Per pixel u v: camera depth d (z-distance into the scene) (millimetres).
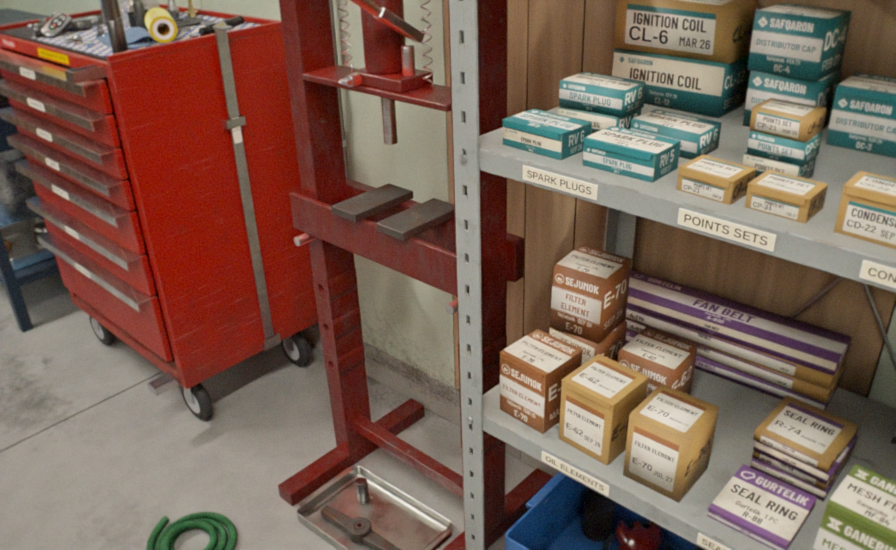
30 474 1841
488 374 1404
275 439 1953
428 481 1810
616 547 1461
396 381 2100
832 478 990
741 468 1023
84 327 2456
